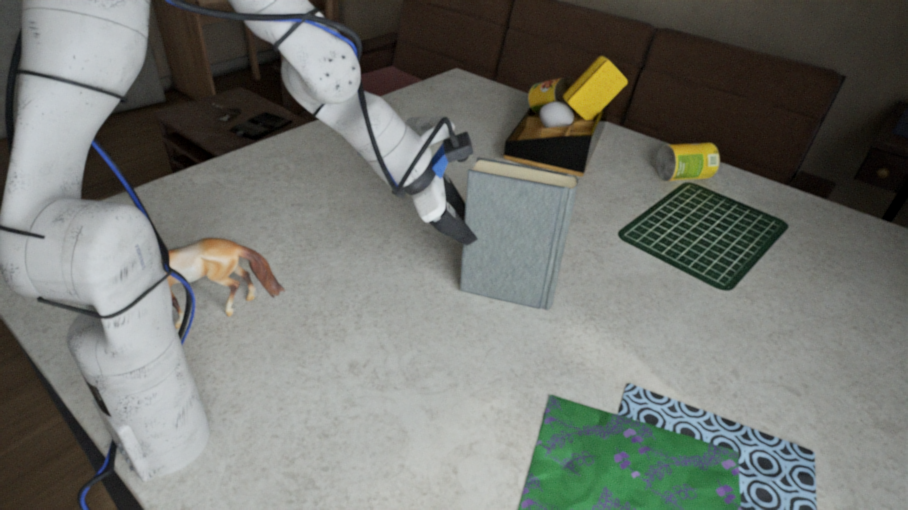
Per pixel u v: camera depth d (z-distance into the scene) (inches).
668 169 47.54
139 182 109.81
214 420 27.81
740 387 31.04
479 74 101.52
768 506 25.62
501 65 98.39
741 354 32.98
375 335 32.77
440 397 29.55
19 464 63.26
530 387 30.34
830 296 37.48
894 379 32.03
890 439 28.84
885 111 83.04
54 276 18.36
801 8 84.28
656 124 84.27
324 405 28.81
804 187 74.38
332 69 24.72
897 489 26.65
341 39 25.10
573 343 33.03
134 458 24.10
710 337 33.95
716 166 47.24
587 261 39.18
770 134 75.36
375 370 30.75
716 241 41.63
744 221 43.91
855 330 35.03
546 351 32.43
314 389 29.56
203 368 30.30
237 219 41.09
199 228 40.02
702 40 78.19
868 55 81.50
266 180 45.45
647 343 33.31
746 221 43.93
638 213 44.26
